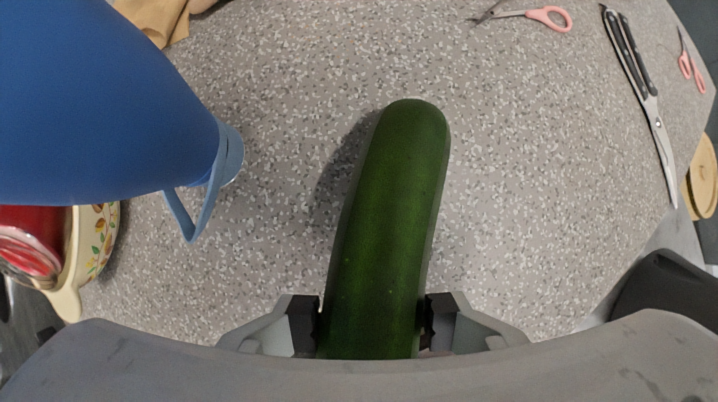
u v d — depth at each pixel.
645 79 0.174
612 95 0.183
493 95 0.184
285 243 0.183
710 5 0.306
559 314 0.179
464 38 0.186
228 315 0.182
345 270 0.105
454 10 0.187
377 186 0.118
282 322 0.090
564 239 0.181
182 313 0.182
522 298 0.180
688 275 0.200
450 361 0.057
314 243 0.183
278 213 0.184
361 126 0.185
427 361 0.058
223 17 0.189
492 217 0.182
